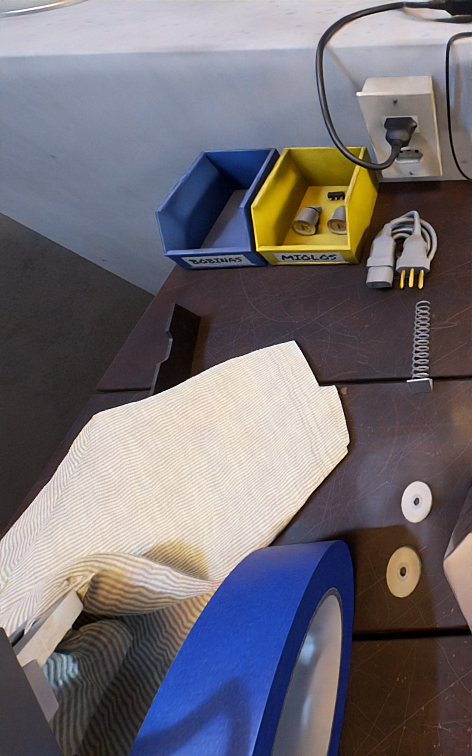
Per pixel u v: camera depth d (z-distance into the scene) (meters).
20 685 0.113
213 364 0.292
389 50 0.315
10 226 0.490
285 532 0.221
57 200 0.464
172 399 0.242
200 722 0.112
